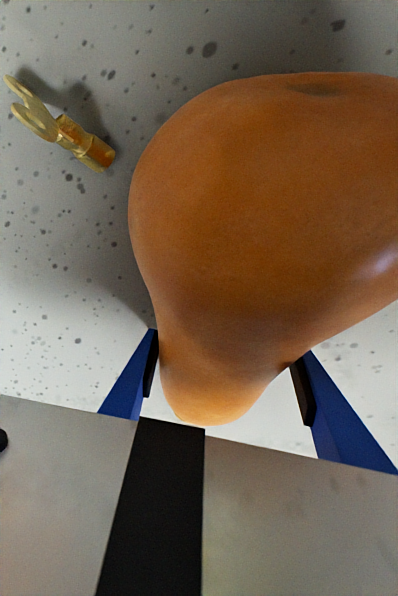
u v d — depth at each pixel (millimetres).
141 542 56
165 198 87
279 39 112
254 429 163
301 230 72
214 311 92
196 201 82
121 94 130
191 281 89
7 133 148
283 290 79
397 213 68
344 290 75
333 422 97
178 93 125
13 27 133
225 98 85
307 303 79
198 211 81
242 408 129
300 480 64
